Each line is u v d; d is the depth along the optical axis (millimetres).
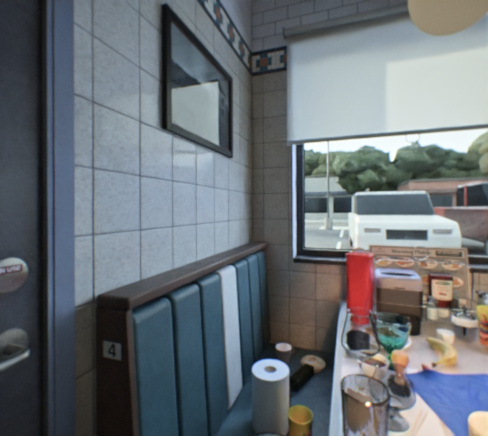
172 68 928
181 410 782
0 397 482
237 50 1498
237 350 1169
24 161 519
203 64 1128
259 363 1044
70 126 586
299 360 1436
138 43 788
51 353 549
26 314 521
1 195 484
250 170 1691
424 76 1403
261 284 1534
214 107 1220
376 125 1476
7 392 491
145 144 813
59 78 564
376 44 1475
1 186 484
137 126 782
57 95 560
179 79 967
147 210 820
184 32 985
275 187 1679
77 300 606
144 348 660
